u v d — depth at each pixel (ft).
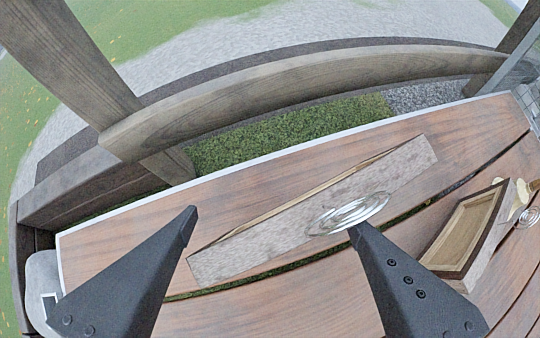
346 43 3.540
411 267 0.228
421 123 0.867
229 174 0.846
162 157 1.935
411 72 1.572
